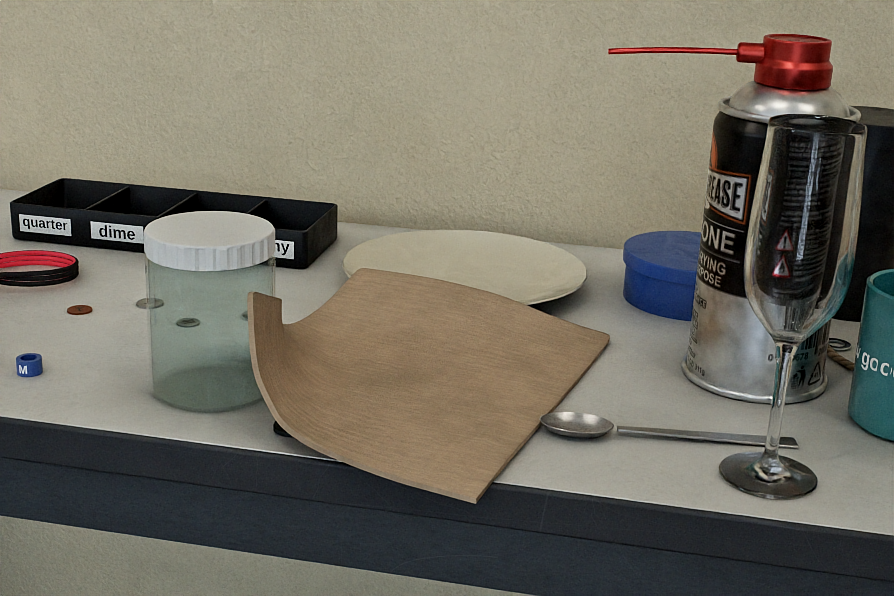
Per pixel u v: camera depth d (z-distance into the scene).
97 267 1.065
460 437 0.765
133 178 1.284
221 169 1.260
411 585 1.373
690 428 0.805
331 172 1.237
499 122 1.185
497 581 0.794
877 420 0.798
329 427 0.765
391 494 0.740
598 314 1.003
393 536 0.800
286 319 0.964
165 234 0.780
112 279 1.037
